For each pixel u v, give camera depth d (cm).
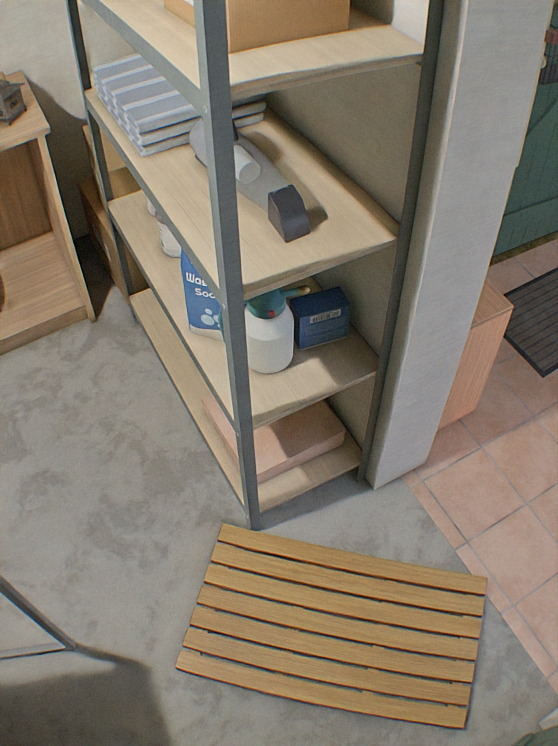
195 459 206.1
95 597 176.6
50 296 238.2
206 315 156.2
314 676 159.2
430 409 176.1
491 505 194.1
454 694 154.2
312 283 175.1
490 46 89.8
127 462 205.4
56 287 241.2
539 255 266.6
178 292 173.6
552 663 160.7
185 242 123.9
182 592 178.3
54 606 174.3
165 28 99.4
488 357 191.4
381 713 152.0
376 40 94.6
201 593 174.4
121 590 178.3
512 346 234.0
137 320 243.6
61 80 216.7
